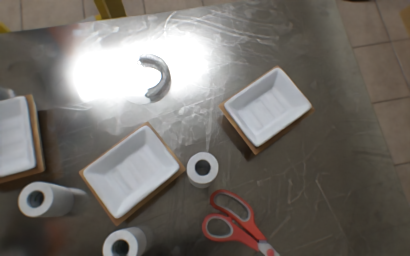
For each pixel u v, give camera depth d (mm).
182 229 483
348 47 584
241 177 509
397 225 496
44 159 501
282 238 485
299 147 527
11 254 466
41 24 1587
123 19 585
